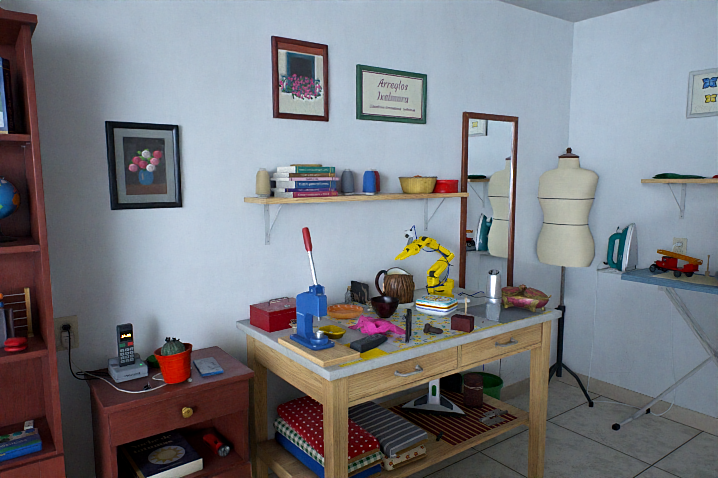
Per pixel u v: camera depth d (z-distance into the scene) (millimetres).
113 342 1856
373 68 2379
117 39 1770
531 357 2303
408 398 2557
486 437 2182
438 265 2429
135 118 1827
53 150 1692
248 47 2044
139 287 1890
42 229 1442
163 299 1944
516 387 3279
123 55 1786
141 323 1906
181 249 1966
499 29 2882
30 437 1544
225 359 1904
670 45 2846
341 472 1667
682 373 2923
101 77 1753
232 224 2075
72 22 1689
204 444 1939
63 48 1682
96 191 1777
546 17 3113
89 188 1764
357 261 2460
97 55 1740
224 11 1975
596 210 3252
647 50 2942
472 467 2493
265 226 2155
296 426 1981
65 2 1673
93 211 1778
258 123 2099
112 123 1766
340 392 1631
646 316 3057
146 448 1836
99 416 1677
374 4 2375
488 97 2883
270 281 2200
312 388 1729
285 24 2127
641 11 2953
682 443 2715
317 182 2081
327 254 2356
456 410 2352
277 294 2225
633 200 3066
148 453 1802
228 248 2075
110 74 1768
